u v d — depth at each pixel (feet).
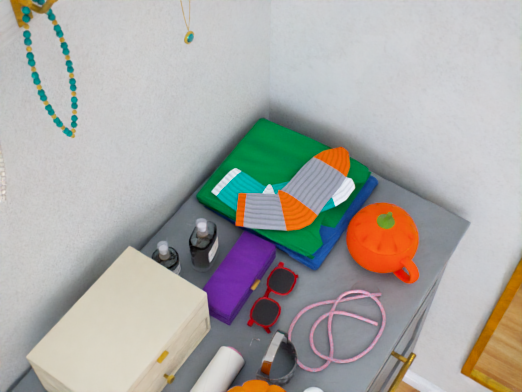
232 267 4.351
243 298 4.294
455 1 3.817
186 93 4.234
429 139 4.627
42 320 4.058
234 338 4.236
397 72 4.392
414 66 4.283
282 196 4.582
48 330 4.165
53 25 3.038
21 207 3.426
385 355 4.183
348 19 4.326
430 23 4.005
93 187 3.867
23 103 3.105
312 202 4.562
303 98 5.060
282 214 4.510
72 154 3.572
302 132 5.330
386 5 4.094
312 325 4.288
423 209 4.776
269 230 4.499
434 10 3.931
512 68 3.899
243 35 4.493
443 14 3.916
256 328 4.274
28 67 3.029
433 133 4.570
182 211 4.751
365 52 4.430
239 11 4.311
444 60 4.125
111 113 3.689
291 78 4.987
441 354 6.359
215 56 4.320
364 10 4.209
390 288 4.435
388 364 4.912
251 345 4.212
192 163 4.720
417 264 4.534
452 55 4.069
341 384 4.080
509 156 4.339
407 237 4.293
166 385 4.069
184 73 4.110
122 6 3.364
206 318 4.144
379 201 4.810
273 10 4.636
